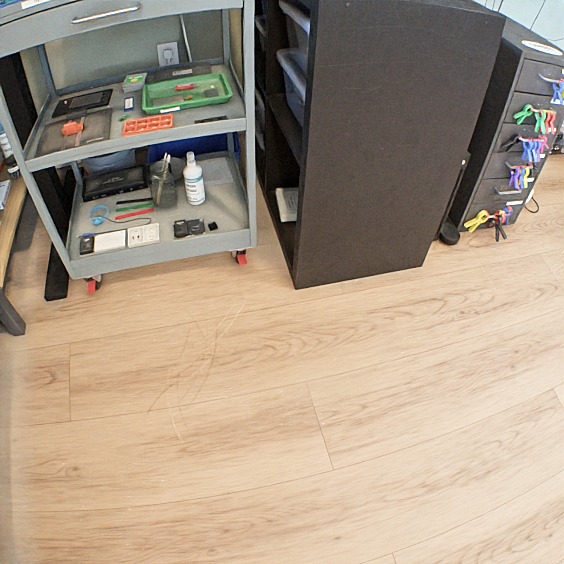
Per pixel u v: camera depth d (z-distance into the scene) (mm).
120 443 851
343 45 617
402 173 887
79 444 838
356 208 942
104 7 528
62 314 1058
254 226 1030
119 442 852
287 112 989
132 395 928
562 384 956
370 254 1092
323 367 995
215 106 851
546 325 1079
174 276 1154
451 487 804
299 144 898
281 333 1052
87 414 887
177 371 975
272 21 883
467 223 1251
